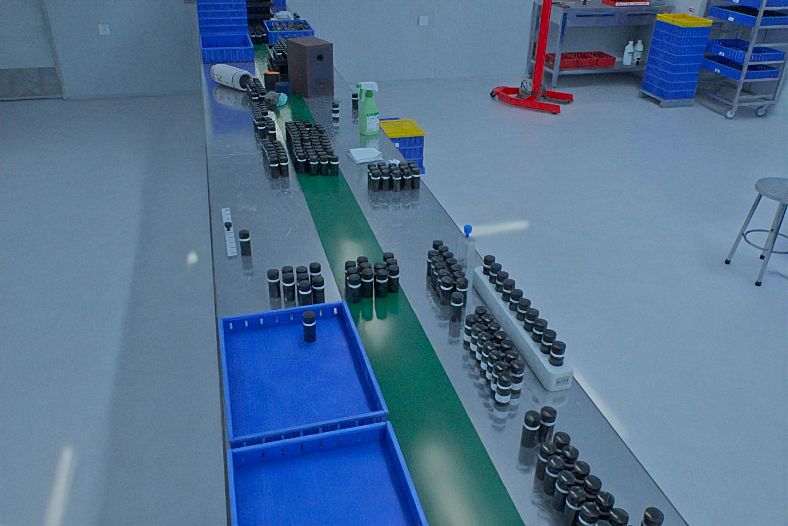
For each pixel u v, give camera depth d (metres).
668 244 3.694
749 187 4.436
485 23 6.527
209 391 2.549
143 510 2.062
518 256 3.537
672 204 4.168
